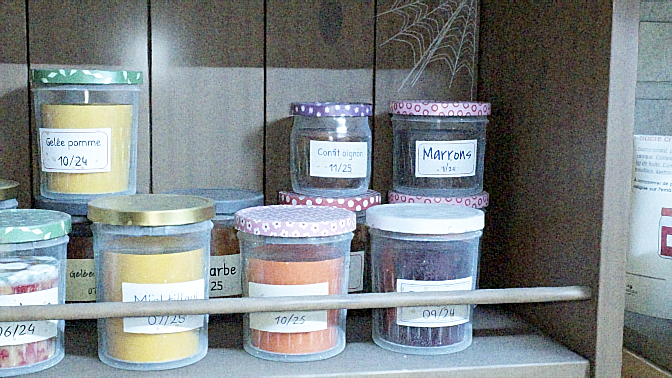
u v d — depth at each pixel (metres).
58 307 0.565
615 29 0.605
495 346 0.666
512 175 0.767
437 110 0.729
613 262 0.625
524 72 0.741
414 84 0.828
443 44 0.829
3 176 0.767
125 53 0.775
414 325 0.637
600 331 0.629
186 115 0.791
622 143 0.616
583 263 0.646
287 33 0.800
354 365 0.618
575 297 0.632
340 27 0.809
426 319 0.635
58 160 0.683
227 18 0.788
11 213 0.630
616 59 0.608
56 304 0.567
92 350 0.644
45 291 0.590
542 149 0.710
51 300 0.596
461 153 0.739
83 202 0.683
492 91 0.808
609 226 0.621
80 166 0.682
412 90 0.829
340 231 0.617
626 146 0.617
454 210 0.674
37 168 0.772
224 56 0.792
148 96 0.783
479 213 0.653
